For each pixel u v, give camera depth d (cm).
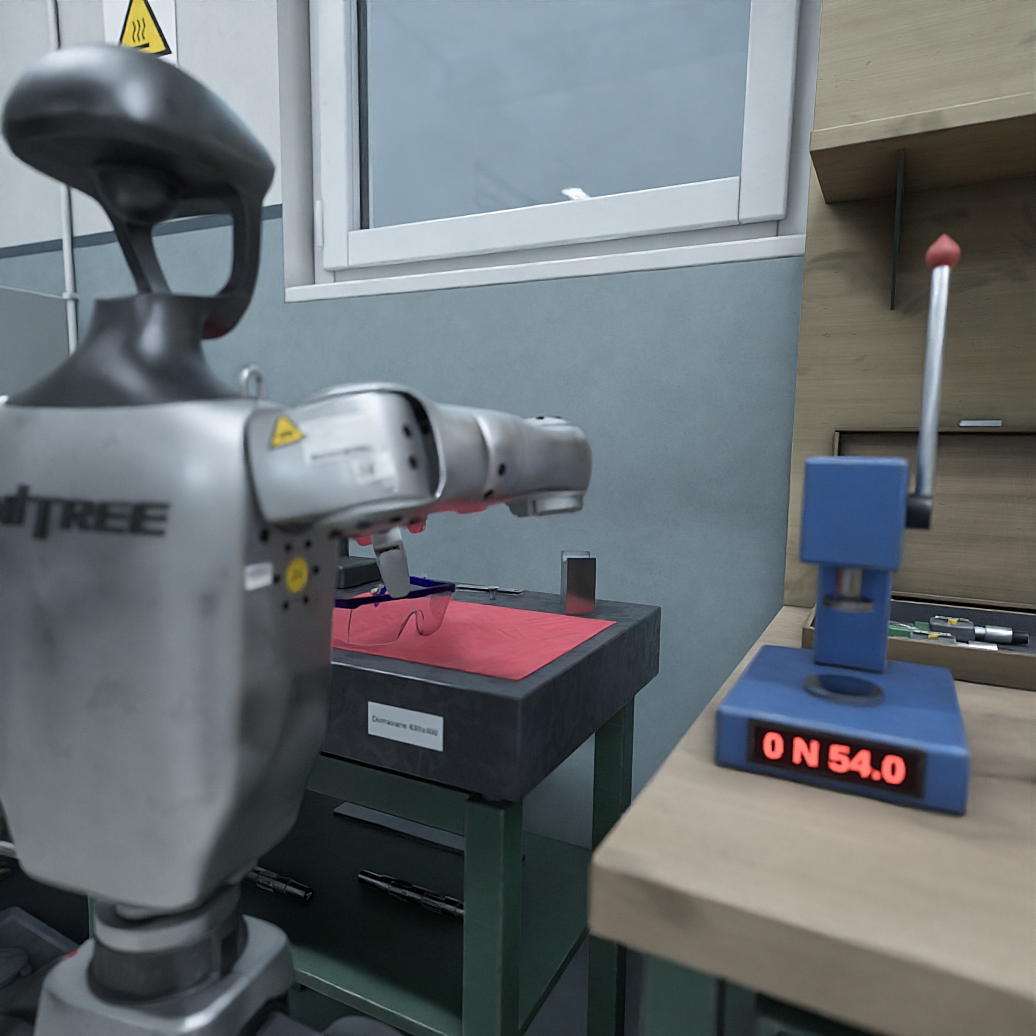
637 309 106.8
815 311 93.0
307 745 47.1
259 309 139.6
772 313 98.6
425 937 82.9
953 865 37.7
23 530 41.3
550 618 87.6
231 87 137.7
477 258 126.5
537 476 50.5
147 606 39.2
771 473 100.5
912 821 42.0
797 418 95.0
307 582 45.1
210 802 40.6
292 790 48.4
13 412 42.2
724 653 105.6
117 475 39.0
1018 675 65.2
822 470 48.1
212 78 139.6
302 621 45.1
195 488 38.3
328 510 39.7
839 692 49.4
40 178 164.8
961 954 31.2
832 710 47.7
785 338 98.2
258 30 133.6
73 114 38.1
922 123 70.8
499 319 117.0
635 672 87.5
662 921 36.0
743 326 100.4
